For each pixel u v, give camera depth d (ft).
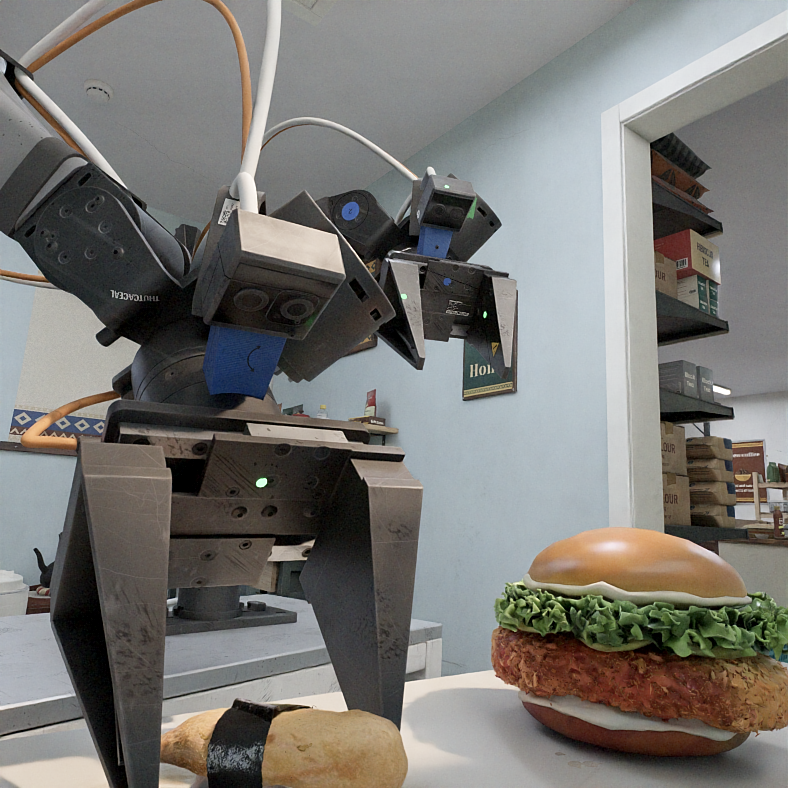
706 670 0.792
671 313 6.757
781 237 11.283
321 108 8.333
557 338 6.517
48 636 1.858
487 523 6.891
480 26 6.817
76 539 0.631
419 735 0.888
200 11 6.805
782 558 12.824
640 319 5.978
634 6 6.406
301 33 7.045
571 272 6.509
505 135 7.694
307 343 0.942
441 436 7.749
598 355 6.072
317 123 2.230
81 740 0.807
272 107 8.363
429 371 8.150
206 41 7.238
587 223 6.443
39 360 9.917
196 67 7.675
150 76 7.878
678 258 7.320
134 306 0.964
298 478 0.791
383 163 9.558
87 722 0.608
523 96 7.544
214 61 7.556
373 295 0.945
